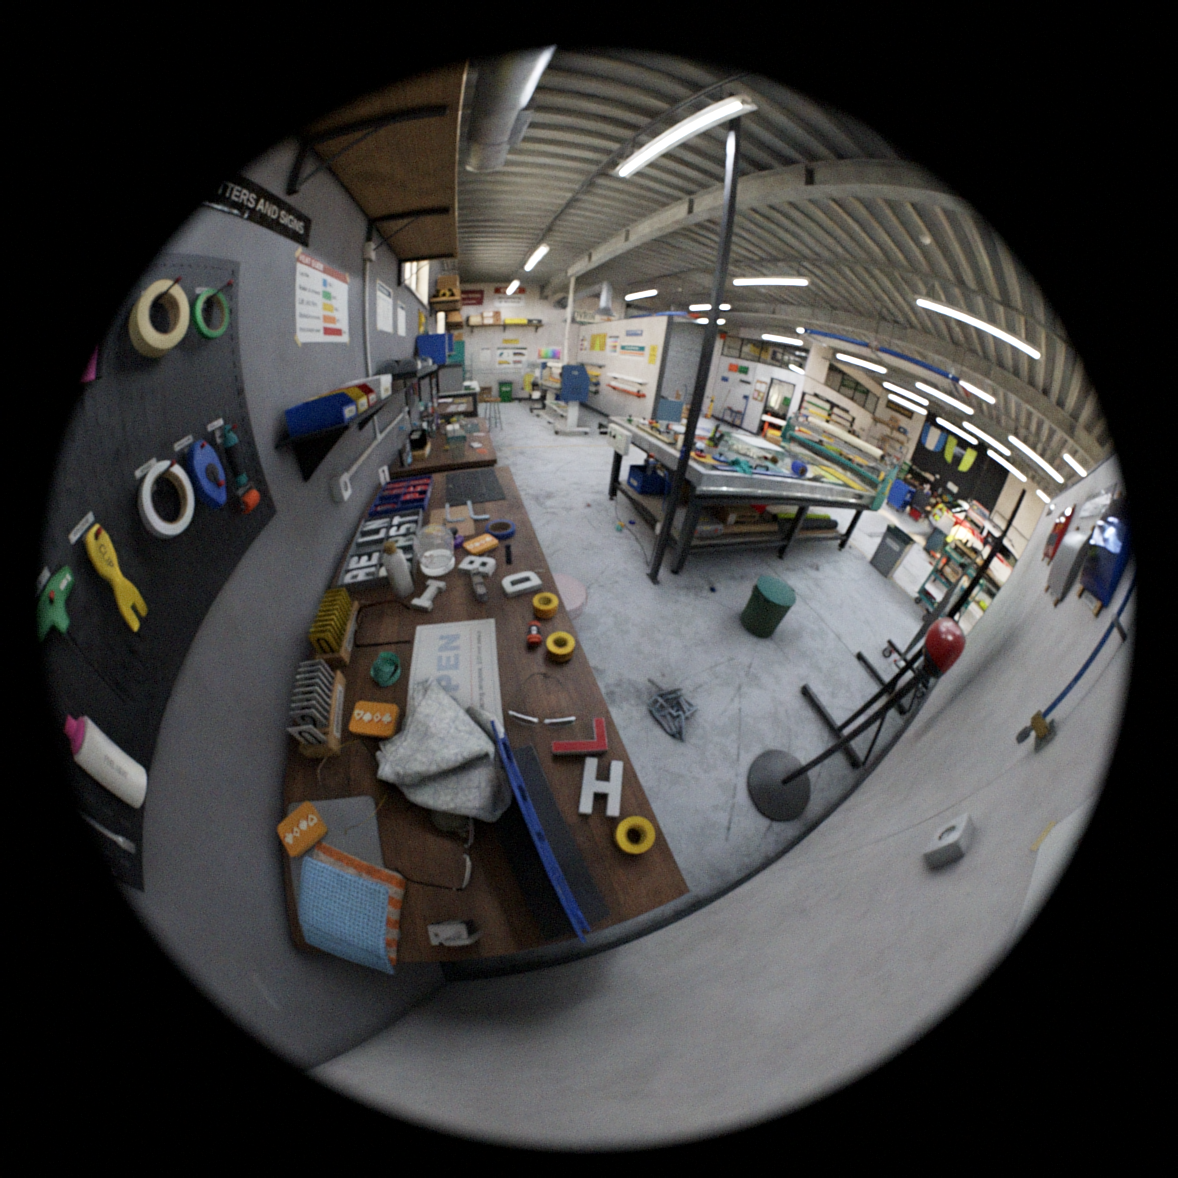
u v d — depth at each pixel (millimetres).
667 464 2189
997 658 636
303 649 609
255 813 275
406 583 785
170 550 193
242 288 169
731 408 9533
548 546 2656
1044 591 382
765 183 814
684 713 1613
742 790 1290
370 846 356
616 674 1773
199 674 247
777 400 11357
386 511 1104
